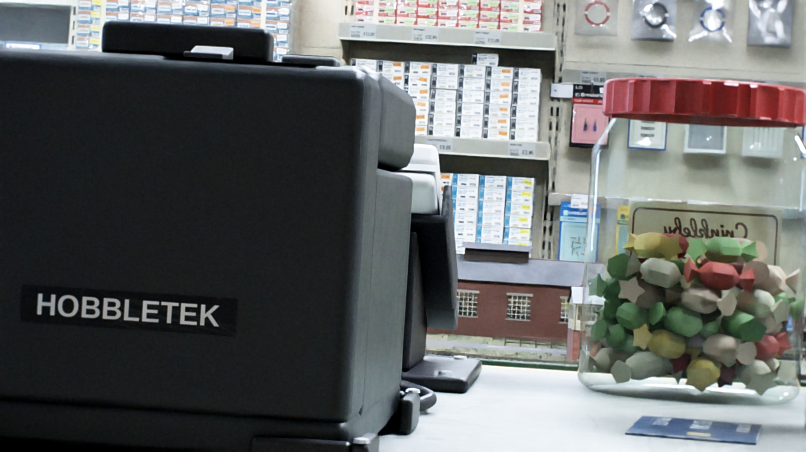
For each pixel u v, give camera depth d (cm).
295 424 67.6
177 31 74.4
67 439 68.2
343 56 512.2
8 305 68.4
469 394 104.1
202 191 67.8
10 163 68.4
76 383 68.2
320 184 67.5
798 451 86.4
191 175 67.8
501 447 81.1
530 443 83.1
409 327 105.3
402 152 80.9
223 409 67.8
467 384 104.2
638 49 501.6
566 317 294.7
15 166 68.4
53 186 68.3
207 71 67.9
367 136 67.9
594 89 491.1
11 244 68.4
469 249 299.6
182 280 67.9
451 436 83.9
